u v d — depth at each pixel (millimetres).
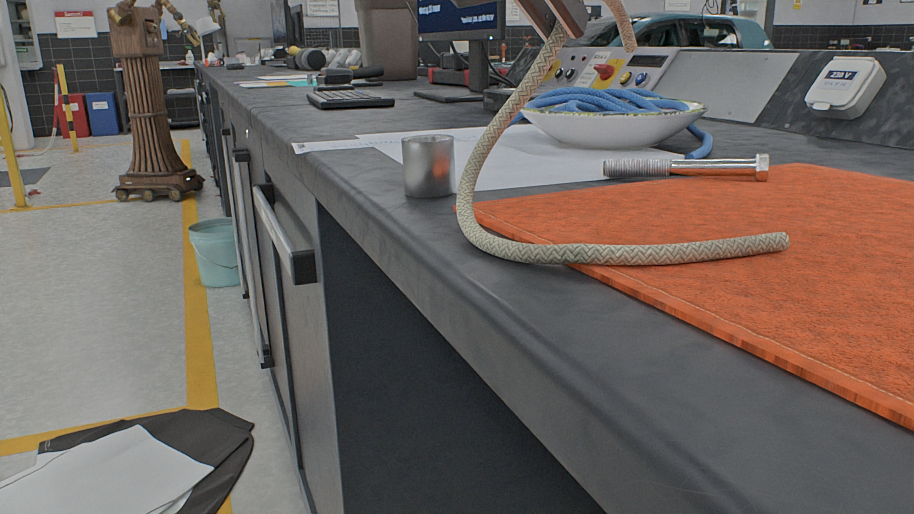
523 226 448
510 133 924
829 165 665
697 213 473
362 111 1280
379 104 1350
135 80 4945
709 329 290
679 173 592
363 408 954
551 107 901
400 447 997
